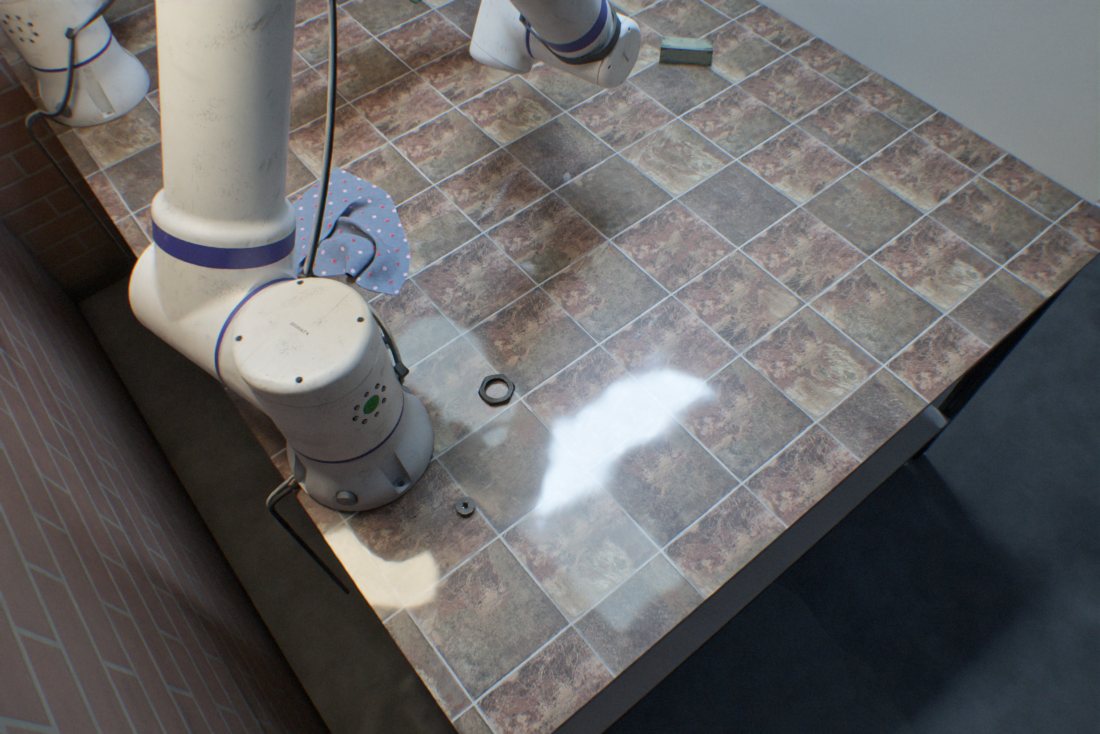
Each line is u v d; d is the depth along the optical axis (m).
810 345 1.142
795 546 1.629
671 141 1.377
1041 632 1.743
